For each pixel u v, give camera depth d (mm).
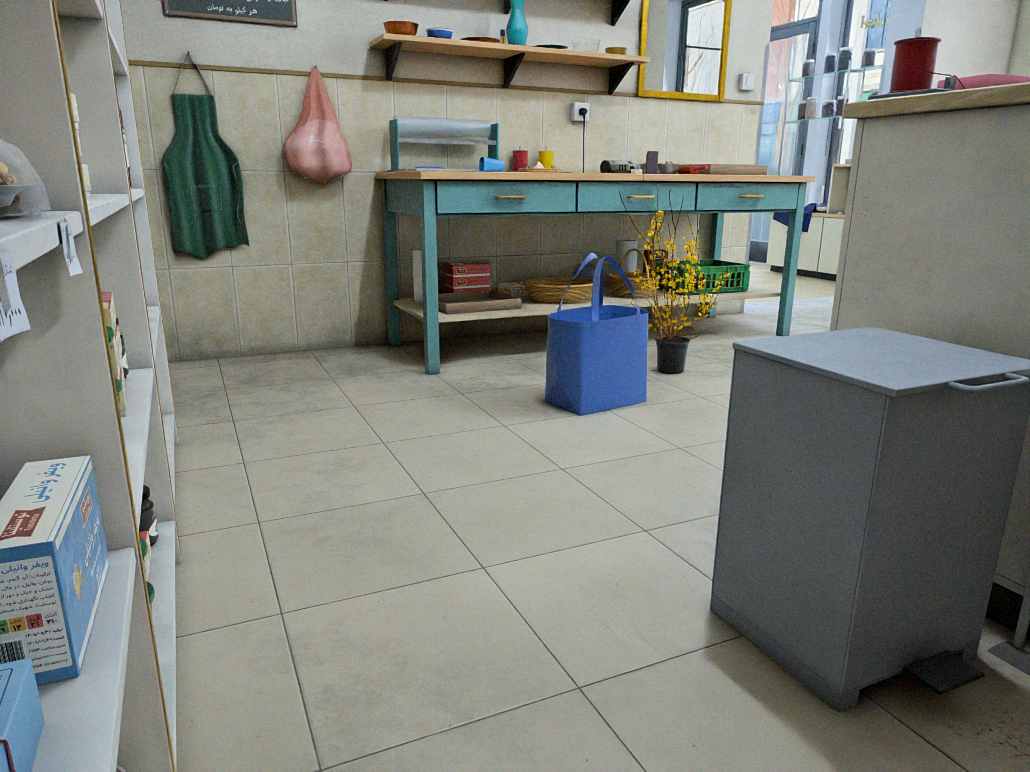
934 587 1100
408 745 1013
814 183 6444
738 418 1209
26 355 626
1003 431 1070
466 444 2169
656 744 1018
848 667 1060
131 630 725
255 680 1142
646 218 3935
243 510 1727
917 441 989
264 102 3006
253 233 3120
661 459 2062
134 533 703
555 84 3519
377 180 3281
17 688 434
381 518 1691
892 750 1010
